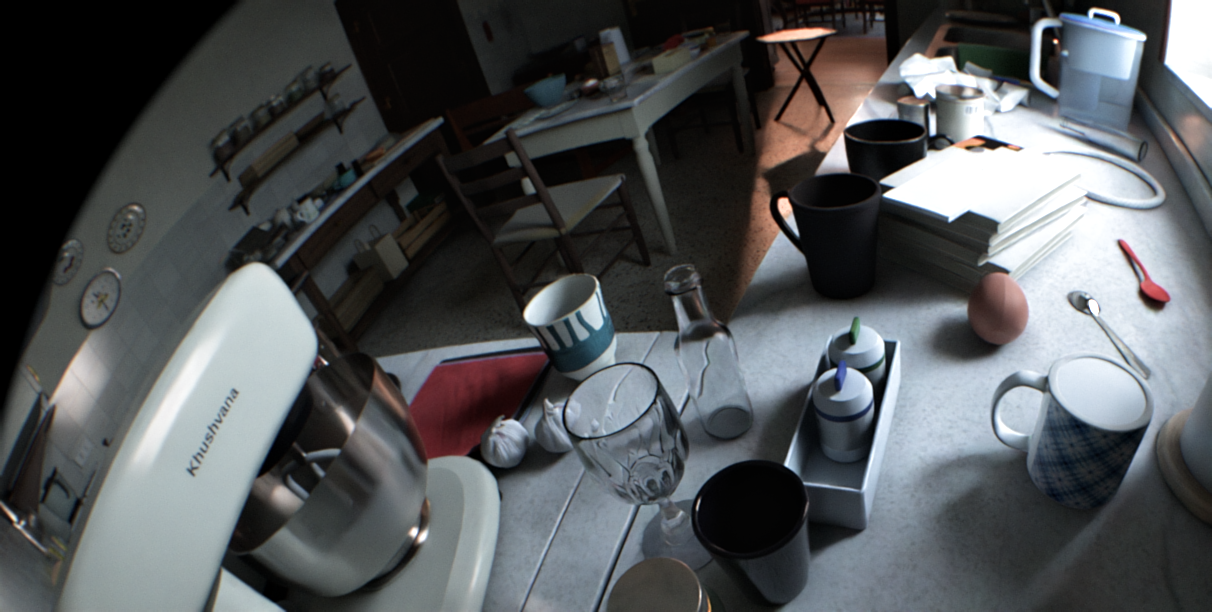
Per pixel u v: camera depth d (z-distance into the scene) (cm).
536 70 265.1
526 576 47.7
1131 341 53.5
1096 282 57.9
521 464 53.3
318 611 44.8
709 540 38.3
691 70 170.5
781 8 399.9
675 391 54.9
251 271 21.0
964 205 47.9
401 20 150.0
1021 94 81.6
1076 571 43.4
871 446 43.5
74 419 73.0
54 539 44.1
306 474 42.0
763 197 232.2
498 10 216.9
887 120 65.2
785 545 36.2
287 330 26.0
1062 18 61.3
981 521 45.8
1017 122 81.2
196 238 112.4
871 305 57.8
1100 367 39.6
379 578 44.8
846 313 57.5
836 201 53.6
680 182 250.9
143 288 91.4
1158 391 50.4
